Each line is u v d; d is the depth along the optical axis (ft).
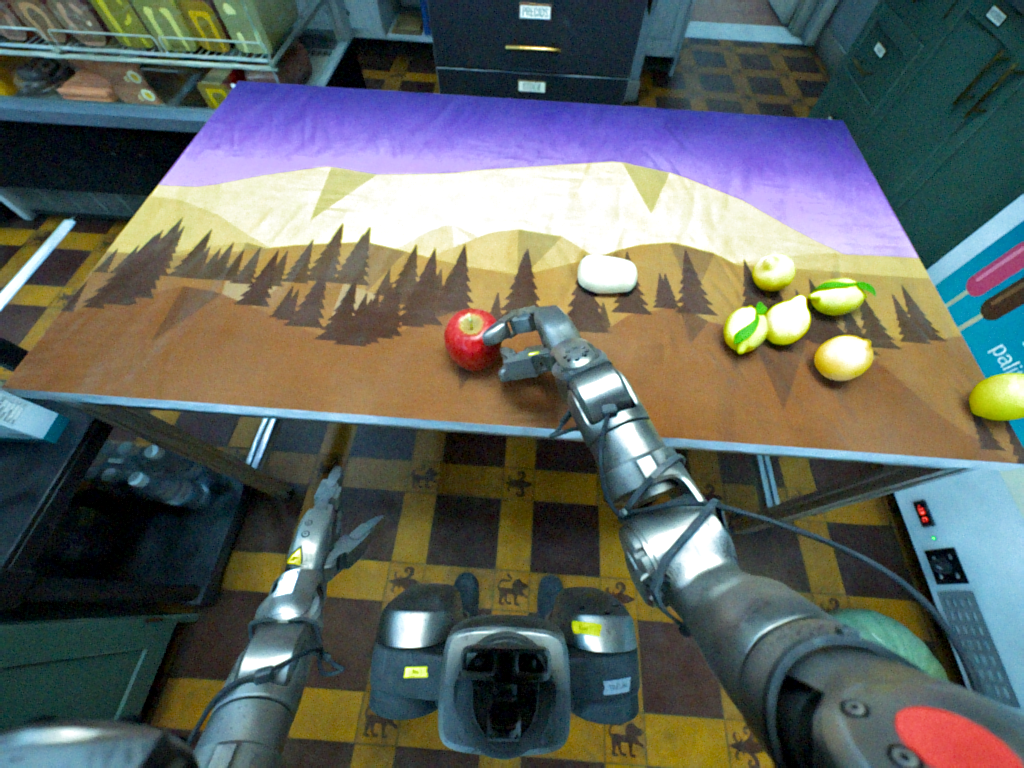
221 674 3.327
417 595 1.746
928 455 1.782
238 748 0.896
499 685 1.124
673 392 1.901
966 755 0.377
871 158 5.124
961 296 3.490
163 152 4.731
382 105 2.991
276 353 1.949
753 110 7.609
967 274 3.454
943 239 4.154
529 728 1.116
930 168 4.317
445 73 3.532
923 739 0.396
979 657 3.166
